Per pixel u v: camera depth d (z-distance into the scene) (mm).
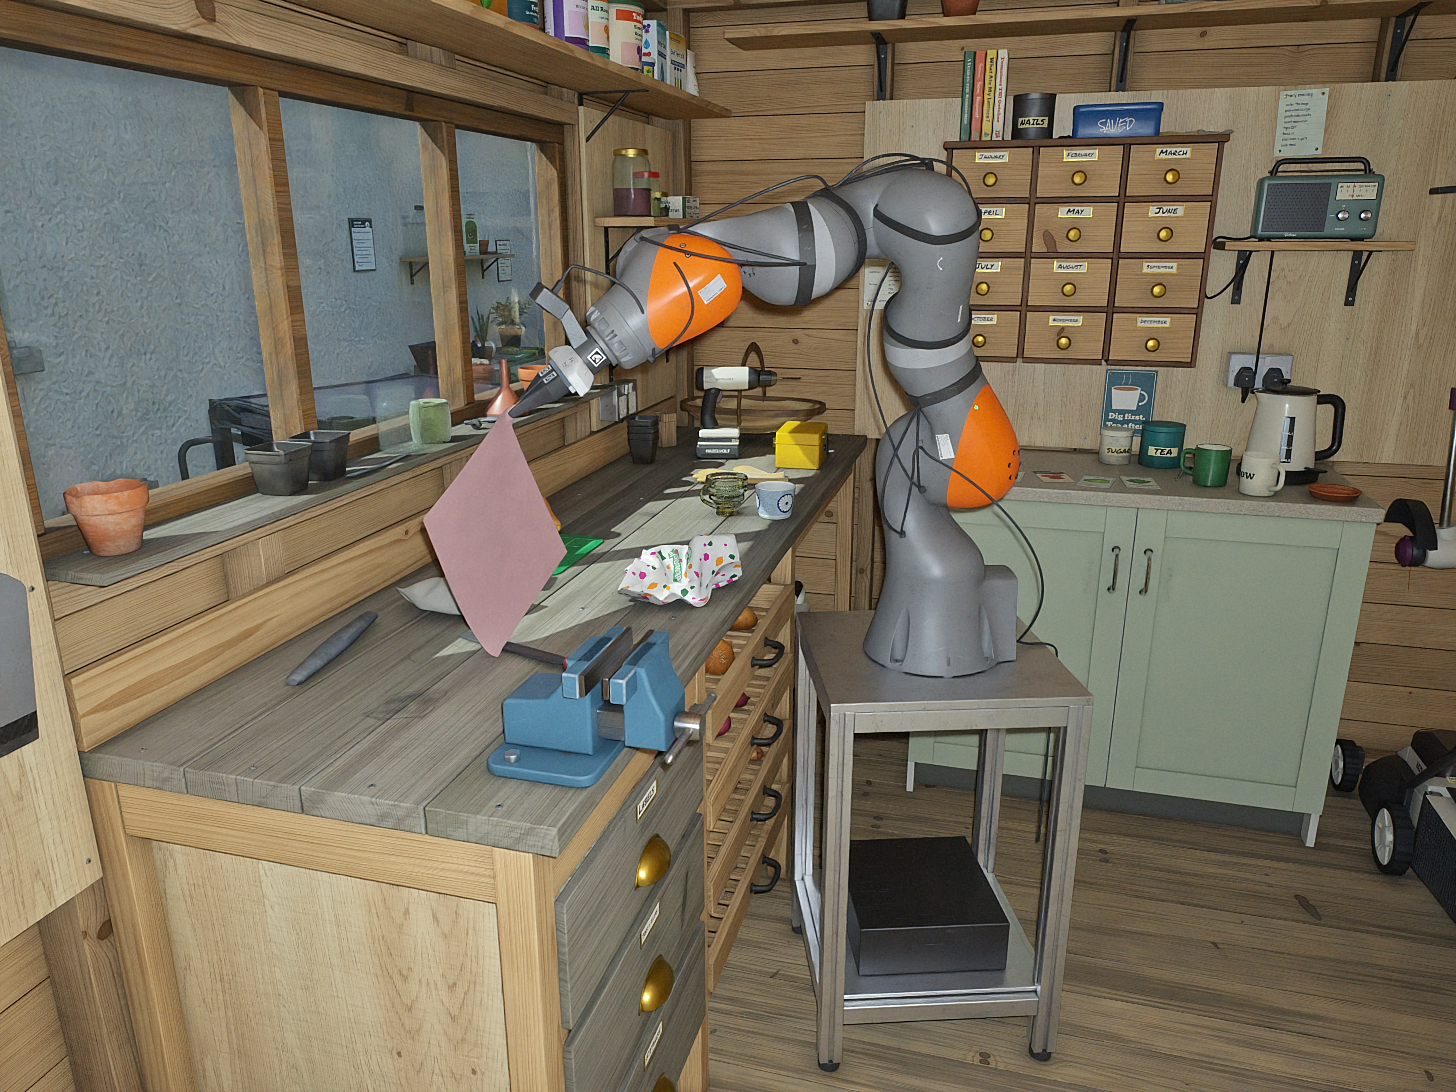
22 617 1029
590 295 2446
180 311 3594
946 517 1797
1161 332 2469
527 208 6024
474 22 1554
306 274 4211
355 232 4487
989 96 2499
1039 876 2427
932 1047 1919
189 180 3588
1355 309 2565
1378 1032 1951
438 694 1310
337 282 4405
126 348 3388
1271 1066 1872
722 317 1372
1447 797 2305
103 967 1234
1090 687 2561
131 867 1204
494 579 1412
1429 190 2363
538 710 1125
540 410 2118
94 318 3262
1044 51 2666
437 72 1774
